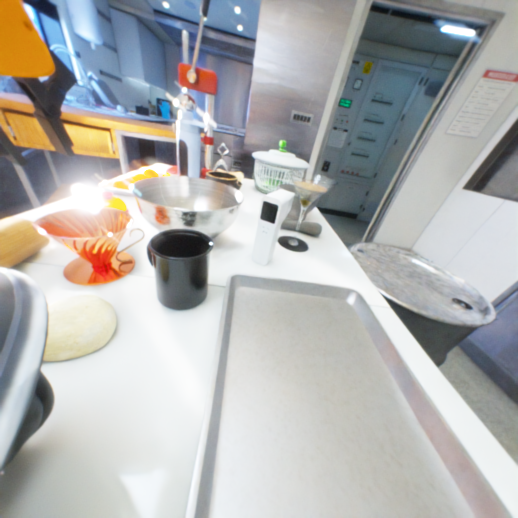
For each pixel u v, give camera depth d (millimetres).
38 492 162
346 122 2943
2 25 188
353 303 396
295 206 670
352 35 1680
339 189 3442
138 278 359
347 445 212
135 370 236
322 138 2043
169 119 3999
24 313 67
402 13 1931
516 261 1754
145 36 3379
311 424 220
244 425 209
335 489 186
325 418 227
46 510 157
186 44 763
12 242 316
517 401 1248
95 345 240
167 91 4343
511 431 1118
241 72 4183
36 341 62
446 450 219
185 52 773
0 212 1429
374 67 2652
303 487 183
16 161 228
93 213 360
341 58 1744
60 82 235
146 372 236
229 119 4595
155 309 311
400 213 2461
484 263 1943
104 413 201
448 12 1657
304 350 294
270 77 1799
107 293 320
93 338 235
